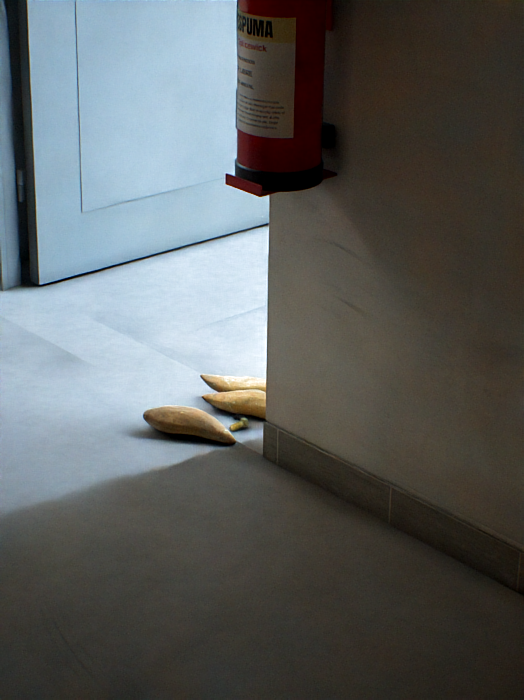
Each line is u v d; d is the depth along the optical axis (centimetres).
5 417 336.1
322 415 306.0
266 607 273.5
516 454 271.3
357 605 274.5
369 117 275.9
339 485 306.6
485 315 268.1
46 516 299.7
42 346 368.7
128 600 274.7
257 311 389.1
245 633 266.4
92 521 298.3
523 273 259.6
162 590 277.7
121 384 351.3
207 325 381.0
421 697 251.4
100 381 352.5
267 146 272.6
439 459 285.4
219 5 407.6
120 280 405.7
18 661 258.3
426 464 288.2
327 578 282.0
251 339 374.1
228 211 432.2
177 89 407.6
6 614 270.3
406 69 266.7
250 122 272.5
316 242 294.3
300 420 311.2
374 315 288.0
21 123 404.2
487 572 283.0
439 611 273.2
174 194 418.2
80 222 401.5
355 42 273.7
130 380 353.2
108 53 390.4
